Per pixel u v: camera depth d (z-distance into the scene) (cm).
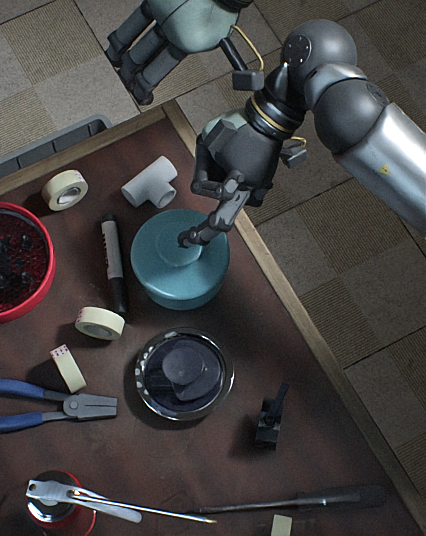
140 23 100.7
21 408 126.7
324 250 190.4
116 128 140.8
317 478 122.9
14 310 119.6
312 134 199.4
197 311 130.9
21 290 132.4
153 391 125.4
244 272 132.8
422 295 186.8
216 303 131.3
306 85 106.2
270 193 194.9
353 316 185.5
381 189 103.4
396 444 176.9
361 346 183.4
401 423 178.2
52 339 129.9
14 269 131.4
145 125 141.0
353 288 187.5
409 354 182.8
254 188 115.0
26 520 121.7
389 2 210.2
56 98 203.3
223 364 126.8
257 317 130.5
